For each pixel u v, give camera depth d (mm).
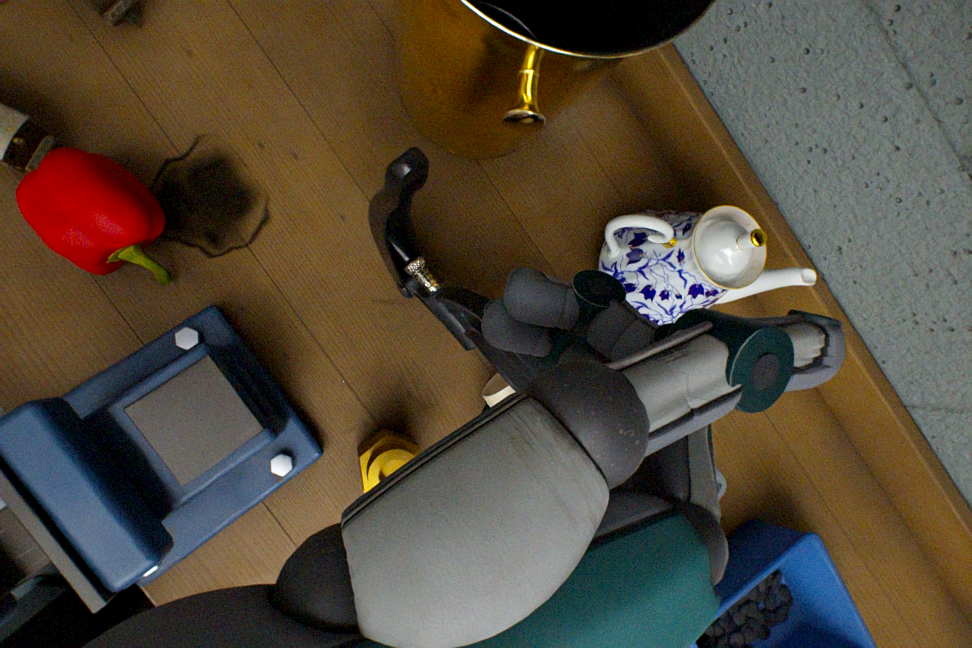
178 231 433
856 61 378
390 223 410
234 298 439
